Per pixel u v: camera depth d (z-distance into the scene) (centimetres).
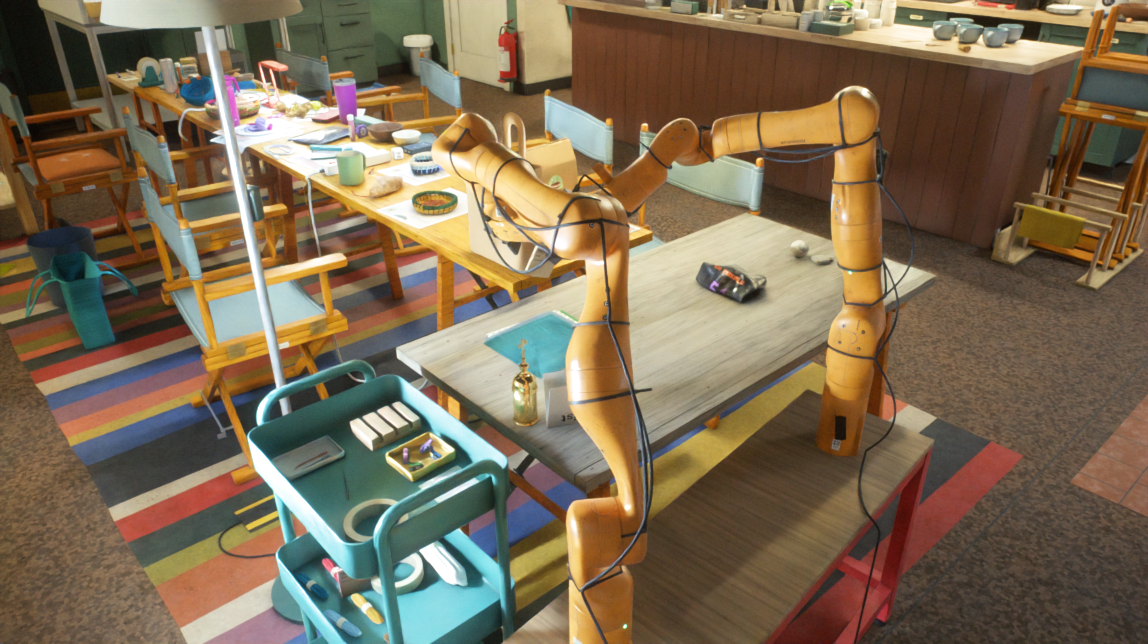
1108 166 497.0
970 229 414.1
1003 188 395.4
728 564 145.6
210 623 203.9
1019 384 300.5
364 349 323.5
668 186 495.9
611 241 111.1
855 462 171.1
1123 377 304.6
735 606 137.2
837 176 154.6
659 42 526.9
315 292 368.5
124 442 269.9
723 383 164.7
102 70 508.2
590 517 108.6
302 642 198.8
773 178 494.5
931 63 402.0
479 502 136.4
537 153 231.5
